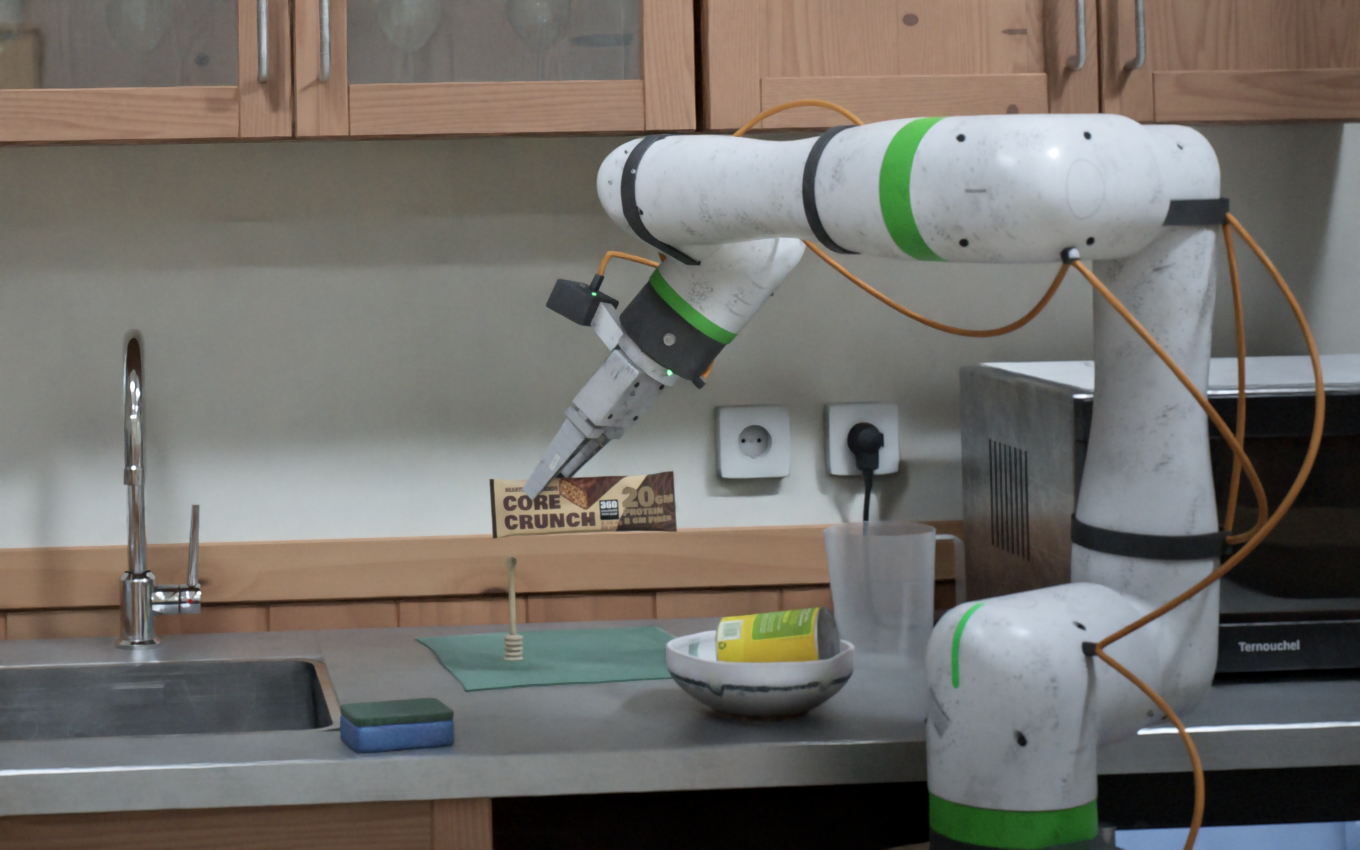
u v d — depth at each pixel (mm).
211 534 2886
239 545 2880
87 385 2882
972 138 2058
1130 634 2086
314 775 2239
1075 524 2183
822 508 2941
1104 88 2656
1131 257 2142
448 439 2911
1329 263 2998
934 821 2067
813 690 2332
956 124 2091
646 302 2480
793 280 2948
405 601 2900
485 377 2917
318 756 2257
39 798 2220
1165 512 2130
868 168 2129
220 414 2892
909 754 2280
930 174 2073
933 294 2960
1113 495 2149
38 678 2680
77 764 2244
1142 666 2079
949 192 2055
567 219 2931
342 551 2889
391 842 2268
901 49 2648
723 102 2625
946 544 2942
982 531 2786
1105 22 2659
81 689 2683
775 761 2270
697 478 2931
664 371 2484
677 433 2931
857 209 2138
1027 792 2009
